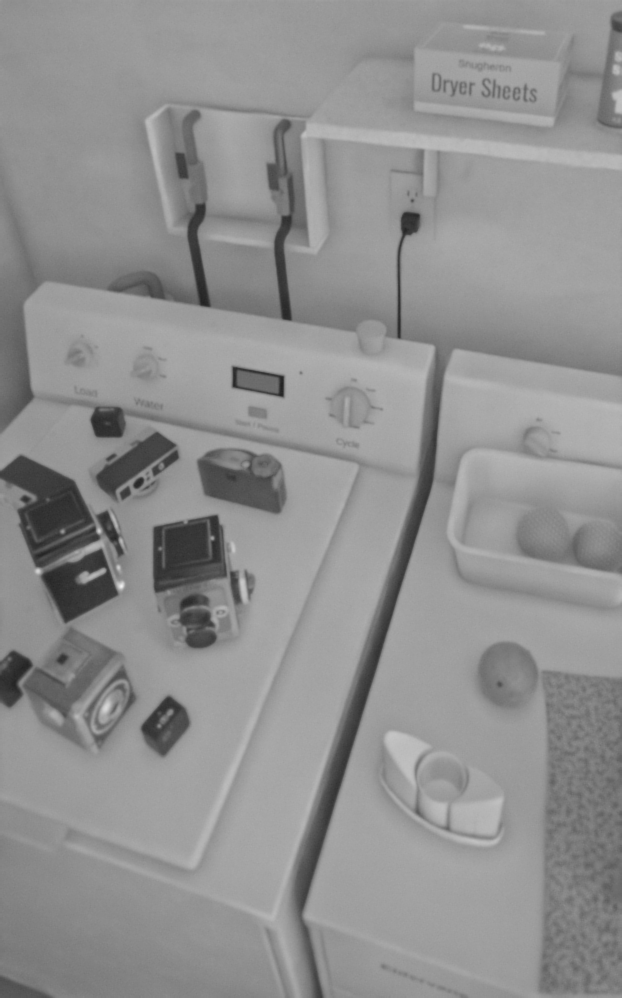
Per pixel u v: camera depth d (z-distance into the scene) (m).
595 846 0.810
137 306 1.285
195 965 0.975
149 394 1.292
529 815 0.836
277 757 0.887
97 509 1.146
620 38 0.827
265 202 1.287
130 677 0.891
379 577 1.070
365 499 1.177
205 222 1.312
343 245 1.308
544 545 1.043
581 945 0.745
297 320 1.434
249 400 1.242
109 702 0.863
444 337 1.361
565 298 1.247
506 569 1.012
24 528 0.939
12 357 1.537
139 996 1.190
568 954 0.740
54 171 1.390
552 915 0.764
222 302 1.461
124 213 1.401
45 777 0.856
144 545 1.094
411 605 1.035
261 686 0.932
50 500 0.972
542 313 1.276
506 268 1.245
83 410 1.313
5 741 0.887
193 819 0.820
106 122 1.298
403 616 1.023
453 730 0.907
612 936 0.751
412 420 1.174
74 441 1.256
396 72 1.048
